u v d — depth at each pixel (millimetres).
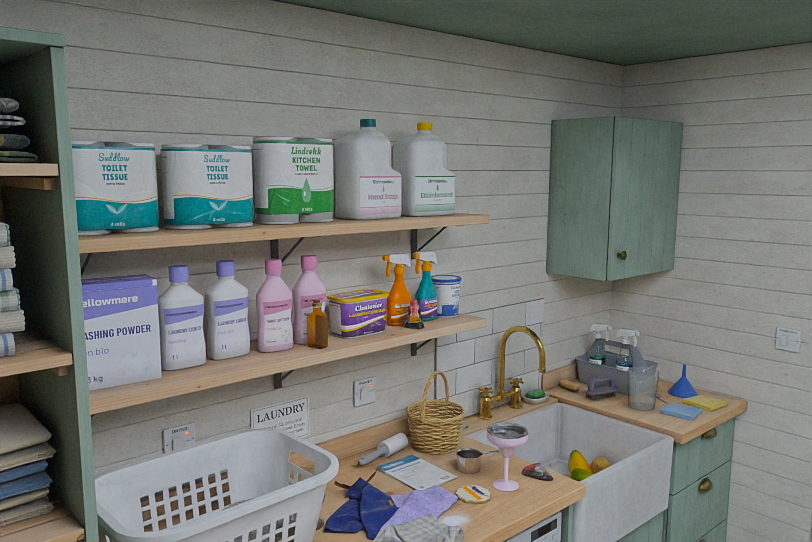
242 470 1781
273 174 1748
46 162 1211
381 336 1998
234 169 1658
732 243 2766
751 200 2695
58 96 1143
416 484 2014
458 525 1796
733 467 2855
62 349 1236
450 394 2521
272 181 1751
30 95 1243
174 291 1639
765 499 2772
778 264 2645
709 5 1935
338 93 2055
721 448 2755
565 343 3001
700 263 2872
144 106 1682
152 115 1697
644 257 2770
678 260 2942
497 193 2586
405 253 2311
